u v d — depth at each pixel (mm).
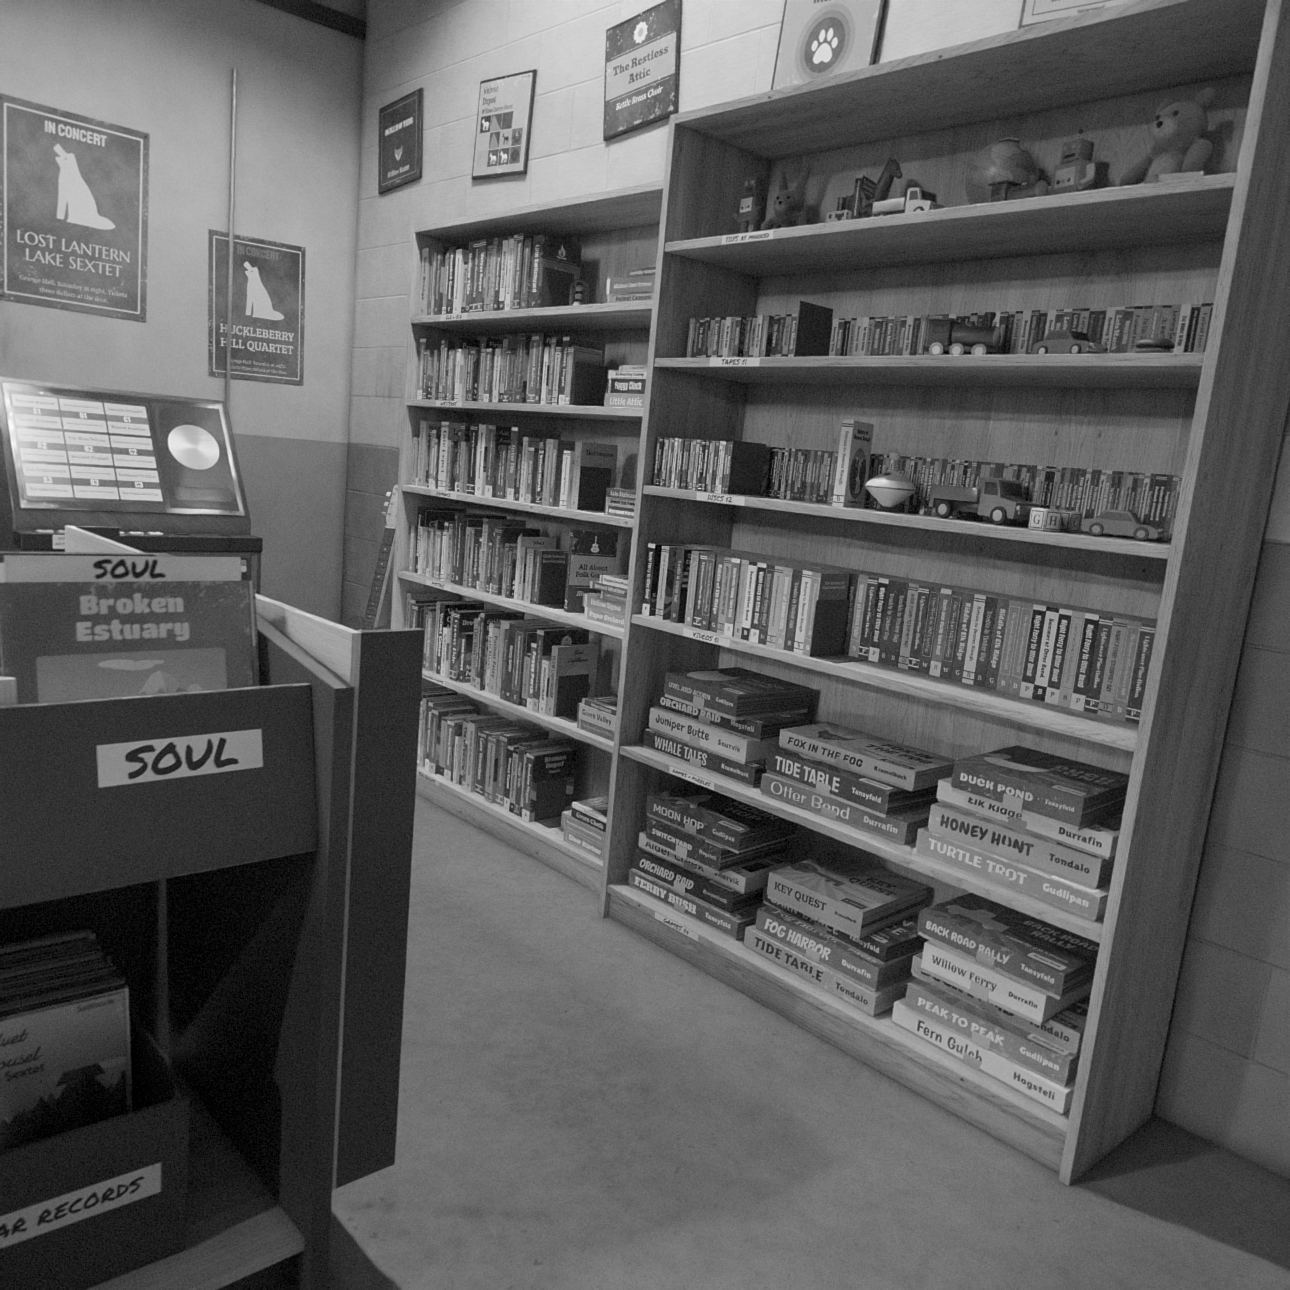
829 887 2507
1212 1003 2169
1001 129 2376
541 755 3383
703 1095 2184
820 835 2855
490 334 3846
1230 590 1978
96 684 1398
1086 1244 1851
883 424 2642
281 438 4531
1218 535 1887
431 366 3711
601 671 3488
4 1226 1351
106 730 1279
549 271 3250
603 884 2968
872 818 2352
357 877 1508
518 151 3693
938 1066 2204
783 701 2729
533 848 3371
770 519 2926
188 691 1477
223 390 4333
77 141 3824
